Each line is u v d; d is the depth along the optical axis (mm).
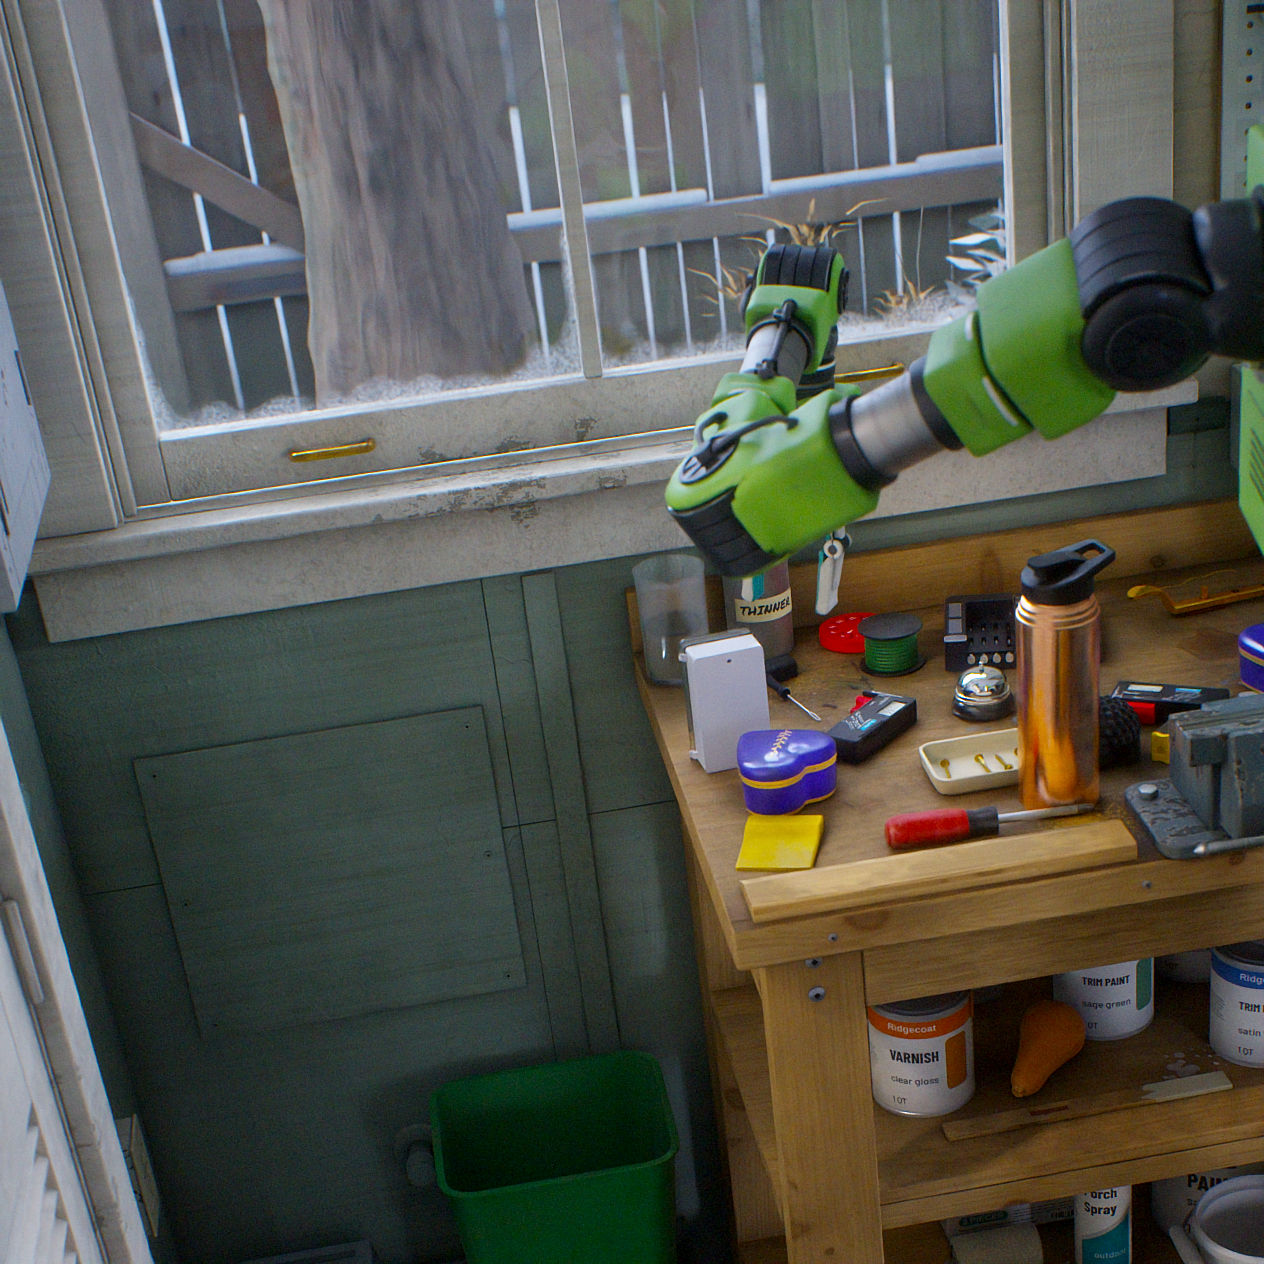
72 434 2282
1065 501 2517
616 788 2599
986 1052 2457
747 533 1677
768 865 2053
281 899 2591
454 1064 2745
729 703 2198
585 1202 2532
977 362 1550
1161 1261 2697
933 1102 2356
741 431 1669
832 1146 2155
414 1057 2731
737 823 2136
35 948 1810
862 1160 2169
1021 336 1524
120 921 2577
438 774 2547
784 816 2106
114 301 2279
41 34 2149
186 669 2444
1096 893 2005
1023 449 2461
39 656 2409
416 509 2348
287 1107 2735
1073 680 2009
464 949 2662
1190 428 2492
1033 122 2343
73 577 2356
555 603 2471
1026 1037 2393
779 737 2152
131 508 2360
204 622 2421
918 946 2061
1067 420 1569
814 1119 2136
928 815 2055
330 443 2385
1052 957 2091
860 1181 2181
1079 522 2515
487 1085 2697
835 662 2428
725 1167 2795
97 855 2533
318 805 2541
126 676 2436
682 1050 2789
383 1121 2768
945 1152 2310
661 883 2670
